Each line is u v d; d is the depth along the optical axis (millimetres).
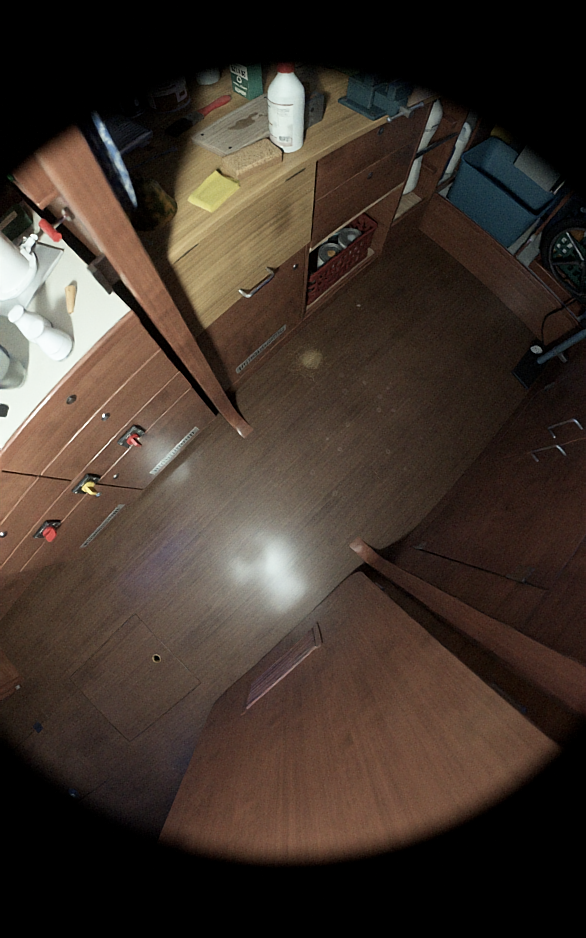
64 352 566
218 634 1350
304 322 1442
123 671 1333
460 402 1446
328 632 1024
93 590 1374
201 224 594
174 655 1341
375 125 641
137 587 1375
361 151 731
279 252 852
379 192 975
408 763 377
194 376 937
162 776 1269
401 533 1387
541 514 708
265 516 1403
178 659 1338
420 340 1480
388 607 844
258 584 1372
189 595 1370
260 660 1316
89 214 354
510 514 833
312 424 1442
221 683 1325
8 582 1117
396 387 1456
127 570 1383
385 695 552
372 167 826
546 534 639
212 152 616
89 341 590
